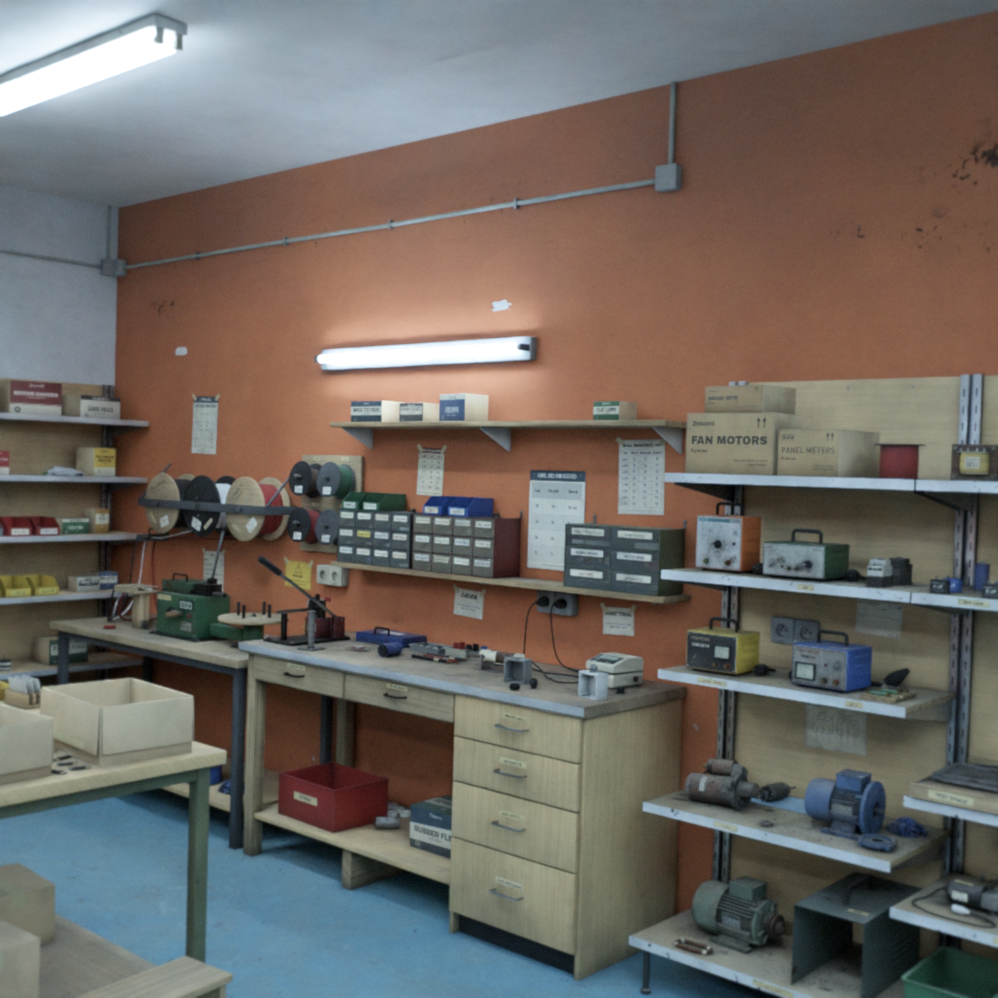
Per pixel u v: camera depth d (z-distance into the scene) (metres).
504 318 4.829
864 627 3.792
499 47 3.994
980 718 3.555
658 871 4.180
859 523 3.804
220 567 6.082
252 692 4.981
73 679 6.603
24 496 6.353
